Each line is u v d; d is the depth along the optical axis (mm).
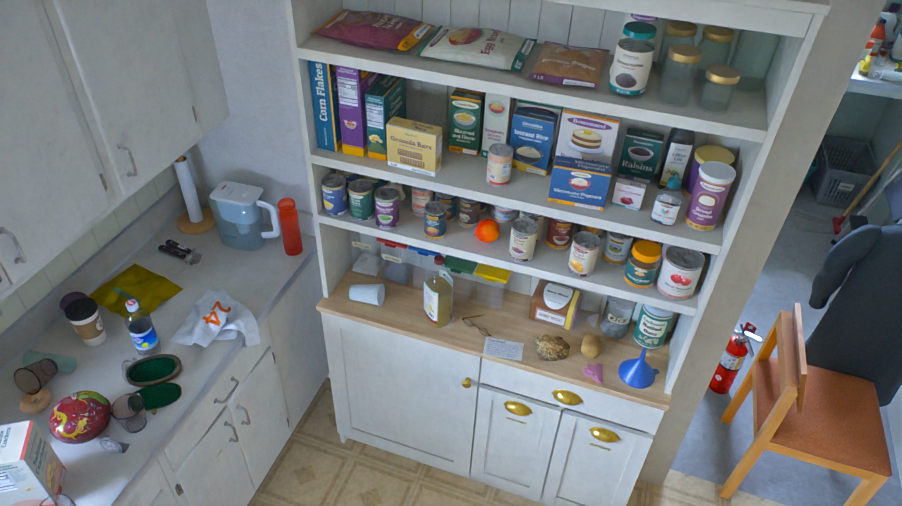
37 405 1892
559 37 1737
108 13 1702
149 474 1862
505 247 1969
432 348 2233
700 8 1321
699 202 1639
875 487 2380
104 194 1838
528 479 2535
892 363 2566
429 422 2530
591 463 2333
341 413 2699
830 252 2554
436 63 1656
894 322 2473
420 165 1846
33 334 2097
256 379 2347
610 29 1678
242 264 2409
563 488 2490
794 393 2247
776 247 3972
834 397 2521
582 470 2378
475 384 2272
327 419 2977
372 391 2535
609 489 2392
